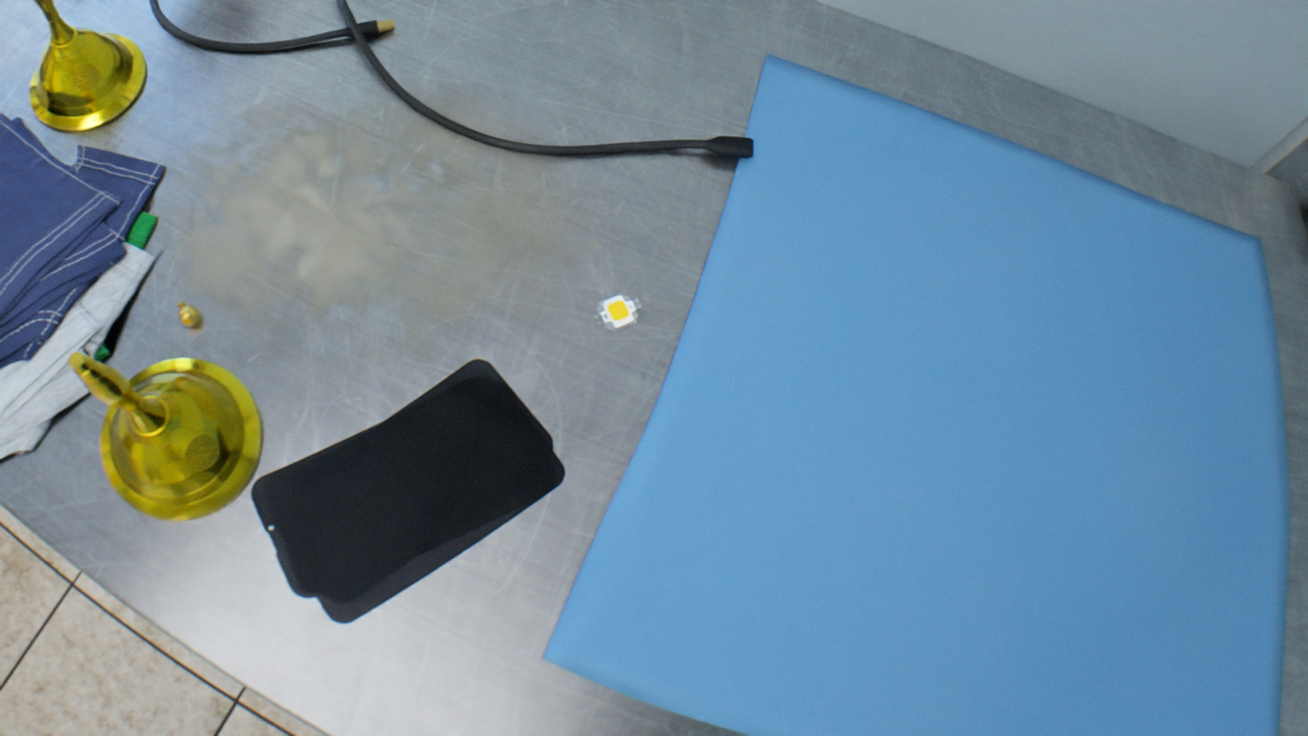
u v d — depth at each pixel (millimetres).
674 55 567
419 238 458
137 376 381
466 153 501
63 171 462
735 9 602
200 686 840
